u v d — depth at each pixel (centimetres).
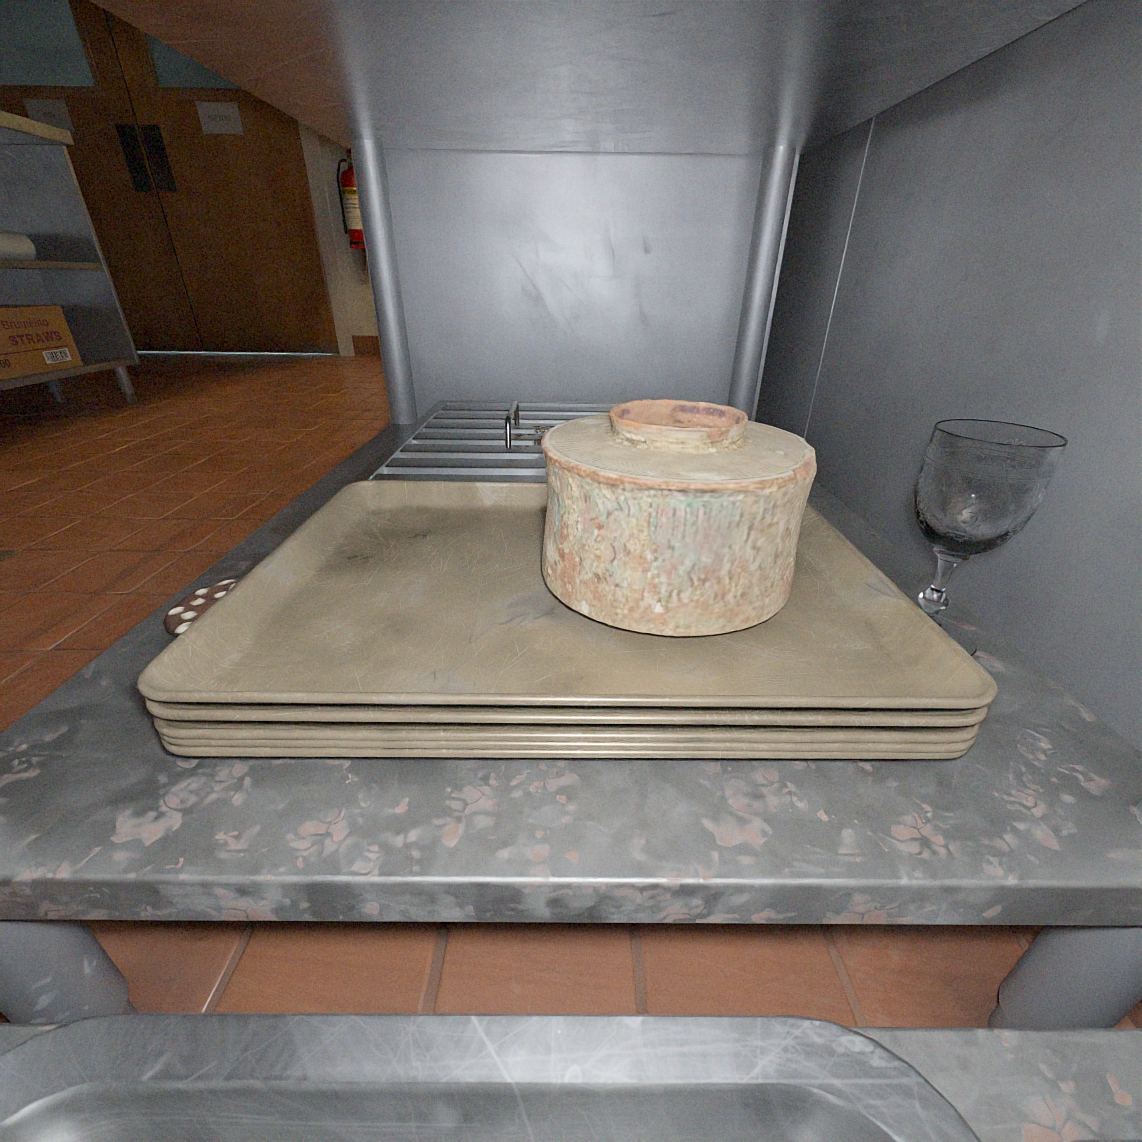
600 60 50.9
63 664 75.7
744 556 31.6
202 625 32.7
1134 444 40.0
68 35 502.8
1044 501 47.5
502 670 32.6
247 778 30.0
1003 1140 20.2
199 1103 14.0
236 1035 14.6
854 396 79.6
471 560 45.2
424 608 38.6
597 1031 14.8
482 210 92.3
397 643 34.9
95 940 34.9
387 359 97.0
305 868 25.5
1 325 172.4
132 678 37.3
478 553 46.3
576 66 52.4
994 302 53.4
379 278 90.7
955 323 58.8
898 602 36.4
